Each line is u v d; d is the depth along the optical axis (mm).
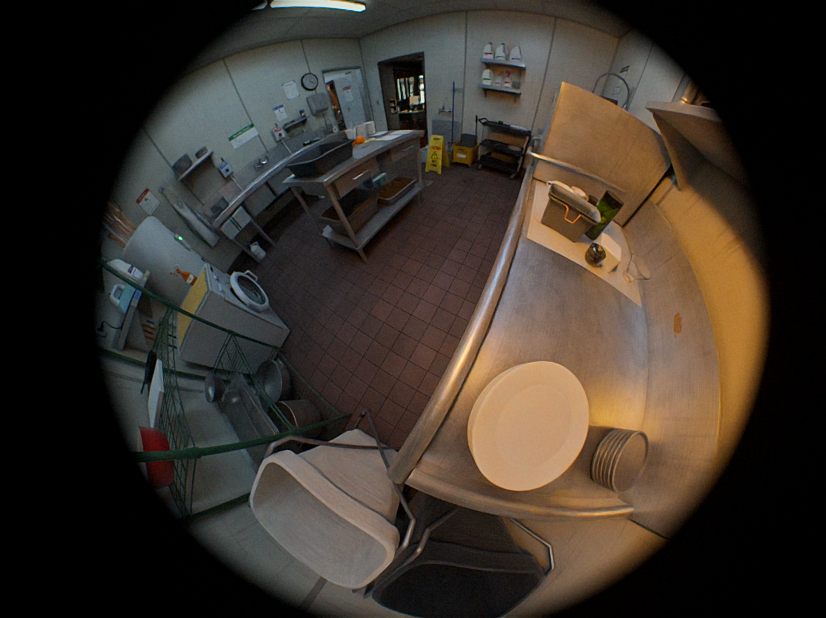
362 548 201
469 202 1961
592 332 358
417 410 1012
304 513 252
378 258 1583
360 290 1433
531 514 132
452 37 716
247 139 903
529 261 466
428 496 479
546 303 404
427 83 1550
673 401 136
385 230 1758
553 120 424
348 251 1649
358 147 1009
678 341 188
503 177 2348
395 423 970
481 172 2409
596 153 422
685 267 194
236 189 1156
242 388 483
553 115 402
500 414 255
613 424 234
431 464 248
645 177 319
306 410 751
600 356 326
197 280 552
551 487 193
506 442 229
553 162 581
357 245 1329
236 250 1566
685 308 184
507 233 427
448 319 1298
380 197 1526
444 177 2300
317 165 712
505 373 289
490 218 1813
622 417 235
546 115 1342
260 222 1782
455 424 293
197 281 547
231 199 1157
